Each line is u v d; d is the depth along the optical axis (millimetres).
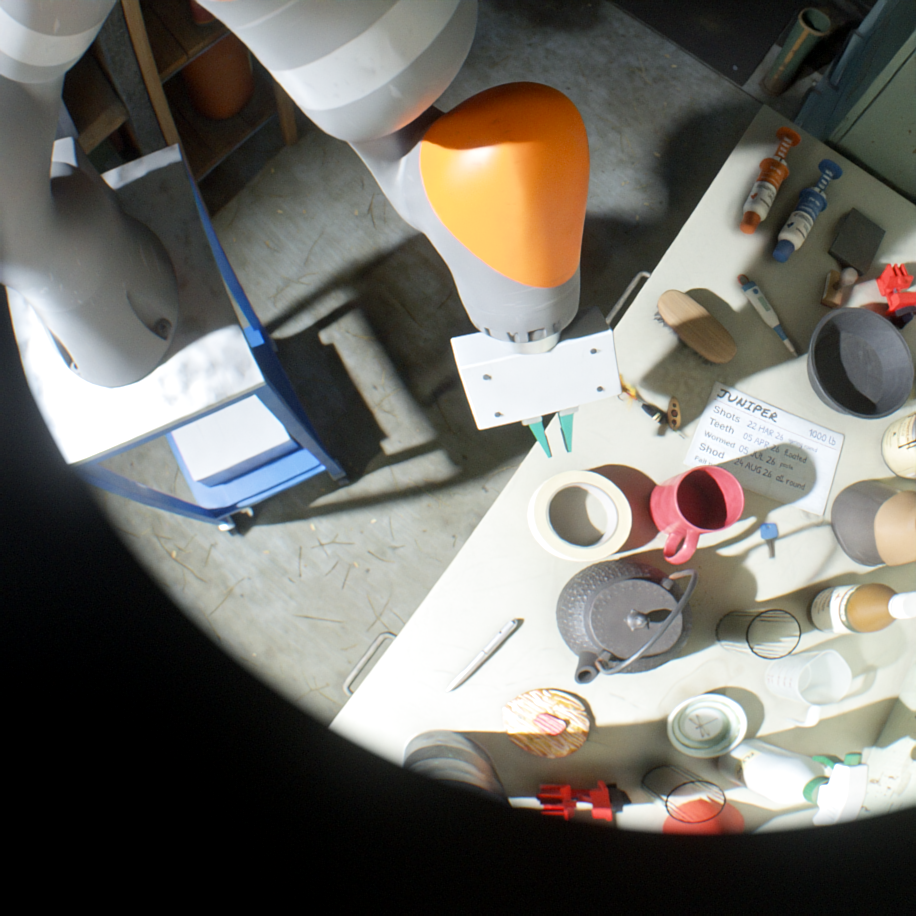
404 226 1691
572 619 501
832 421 843
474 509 1277
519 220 440
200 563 839
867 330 940
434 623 483
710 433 770
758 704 526
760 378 852
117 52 864
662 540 654
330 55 299
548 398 543
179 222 641
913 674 583
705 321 836
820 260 1024
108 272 438
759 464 763
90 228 410
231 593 832
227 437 887
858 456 817
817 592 653
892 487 751
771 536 697
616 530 613
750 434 788
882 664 599
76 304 390
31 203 294
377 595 1021
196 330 573
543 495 611
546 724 427
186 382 527
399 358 1451
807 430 819
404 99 337
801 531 716
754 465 759
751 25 2846
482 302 475
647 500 683
